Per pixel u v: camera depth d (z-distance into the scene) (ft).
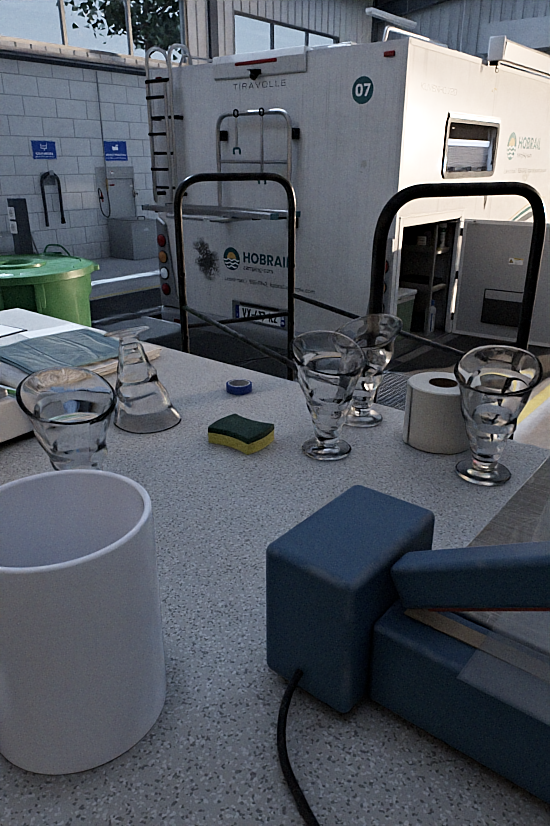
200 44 30.843
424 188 4.176
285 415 3.558
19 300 8.683
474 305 15.965
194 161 16.223
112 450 3.125
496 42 14.381
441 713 1.497
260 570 2.215
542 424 10.914
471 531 2.451
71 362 4.162
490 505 2.636
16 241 15.009
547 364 14.145
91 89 26.756
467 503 2.651
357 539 1.618
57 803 1.413
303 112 13.775
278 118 14.228
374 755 1.528
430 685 1.494
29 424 3.210
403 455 3.080
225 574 2.194
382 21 41.086
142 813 1.392
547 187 20.138
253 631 1.929
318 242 14.520
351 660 1.534
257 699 1.686
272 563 1.591
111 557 1.337
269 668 1.789
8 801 1.417
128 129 28.635
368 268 13.882
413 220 13.677
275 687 1.725
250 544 2.365
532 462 3.012
